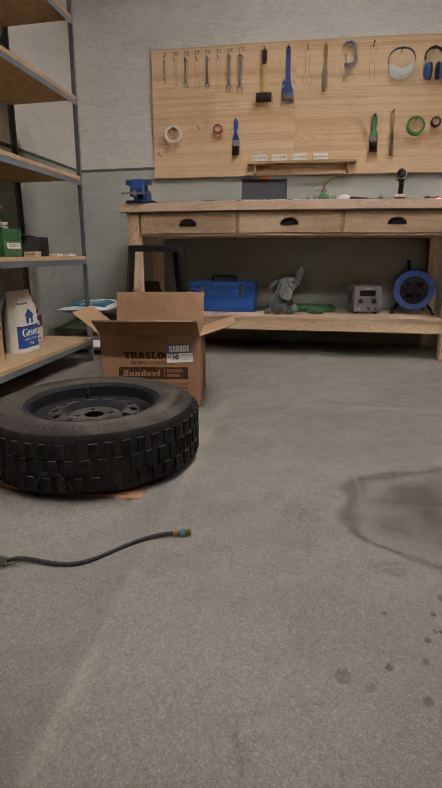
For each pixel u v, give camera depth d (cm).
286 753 60.4
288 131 316.7
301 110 312.2
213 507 121.2
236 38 310.2
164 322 180.3
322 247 335.5
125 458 122.8
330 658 75.2
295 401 208.6
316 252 337.0
